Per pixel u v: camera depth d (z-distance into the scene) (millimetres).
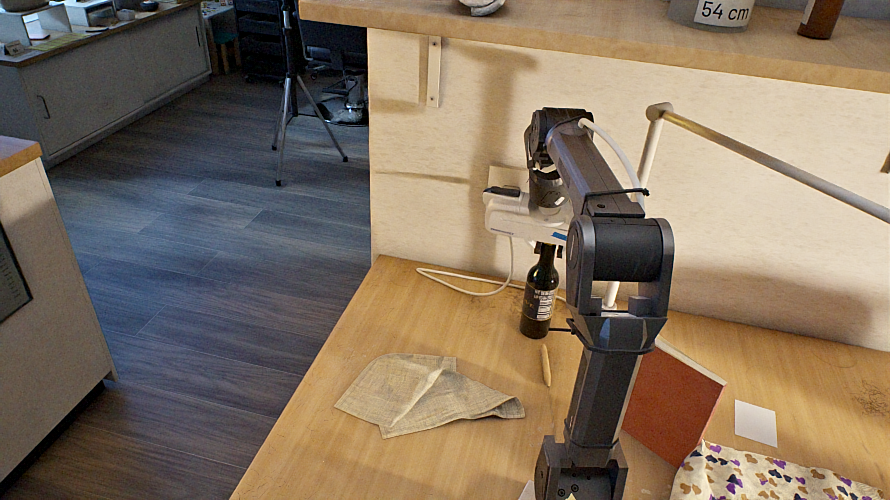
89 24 3517
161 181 3257
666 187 1021
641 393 850
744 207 1007
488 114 1029
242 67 4508
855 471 864
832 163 934
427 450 855
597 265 528
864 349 1084
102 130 3592
